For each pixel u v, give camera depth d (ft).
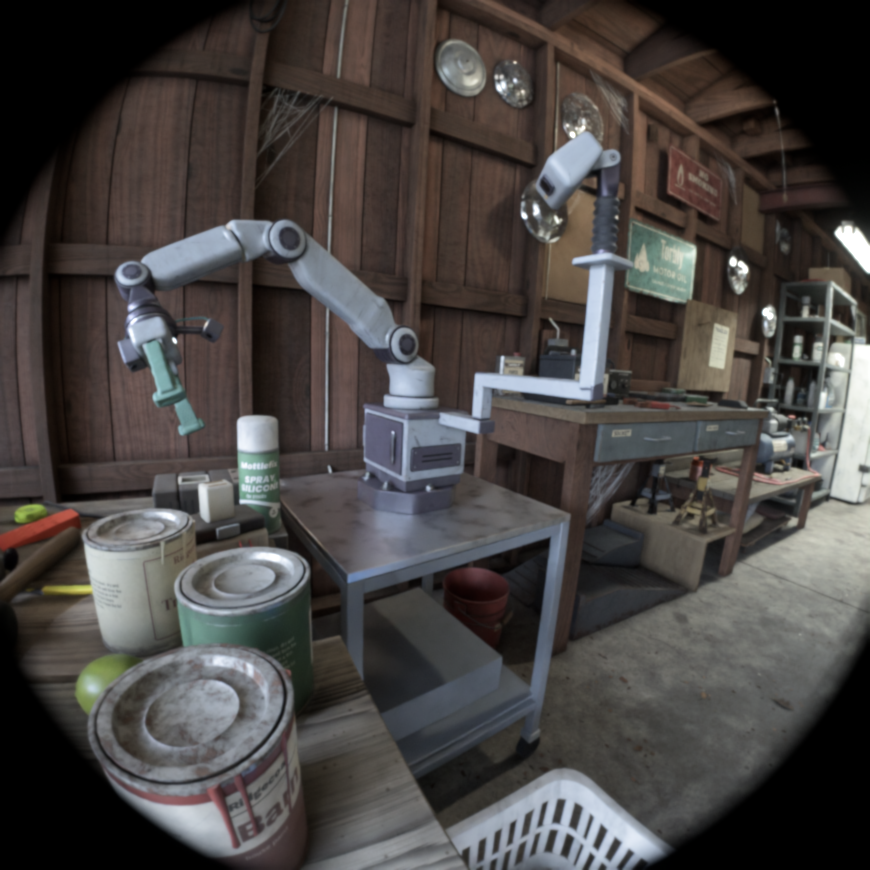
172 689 0.704
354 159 4.762
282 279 4.525
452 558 2.410
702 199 7.605
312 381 5.039
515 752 3.457
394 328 2.752
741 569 7.045
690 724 3.700
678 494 8.097
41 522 2.039
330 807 0.853
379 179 4.957
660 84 6.882
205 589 1.056
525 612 5.690
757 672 4.372
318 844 0.758
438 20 4.843
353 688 1.244
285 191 4.486
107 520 1.366
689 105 7.240
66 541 1.827
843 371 10.163
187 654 0.779
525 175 5.931
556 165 1.542
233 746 0.608
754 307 9.830
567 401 4.290
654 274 7.222
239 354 4.383
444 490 2.947
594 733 3.660
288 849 0.651
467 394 6.144
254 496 2.235
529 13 5.351
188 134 3.893
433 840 0.791
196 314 4.305
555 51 5.548
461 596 5.335
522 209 5.628
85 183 3.527
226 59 3.748
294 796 0.681
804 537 8.520
